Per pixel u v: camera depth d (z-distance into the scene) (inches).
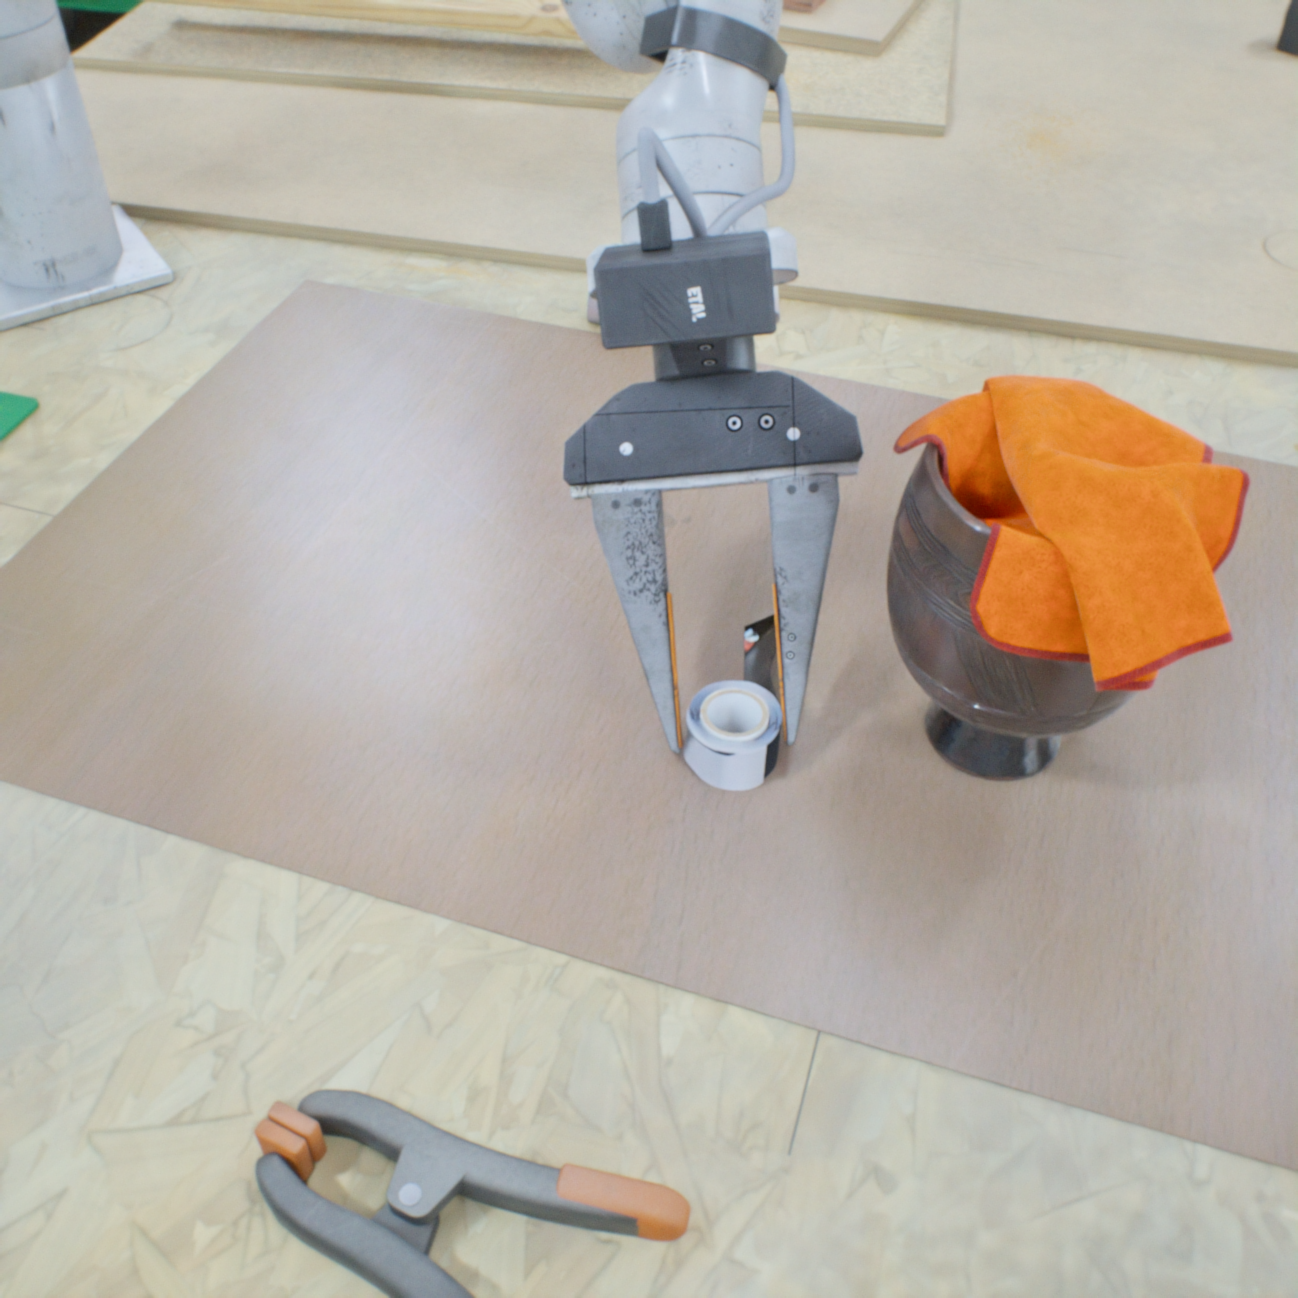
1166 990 21.68
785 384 24.45
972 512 22.69
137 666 26.91
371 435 32.73
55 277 36.98
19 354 35.50
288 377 34.58
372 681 26.65
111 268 37.95
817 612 24.58
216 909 22.80
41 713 25.96
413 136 44.49
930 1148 19.81
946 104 45.70
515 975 21.92
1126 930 22.51
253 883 23.20
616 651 27.31
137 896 22.98
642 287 19.45
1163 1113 20.13
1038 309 36.55
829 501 24.47
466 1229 18.90
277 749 25.33
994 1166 19.61
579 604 28.33
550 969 22.00
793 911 22.77
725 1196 19.28
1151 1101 20.28
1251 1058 20.79
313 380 34.48
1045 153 43.89
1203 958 22.12
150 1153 19.66
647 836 23.91
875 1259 18.63
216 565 29.18
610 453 24.75
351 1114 19.25
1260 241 39.60
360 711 26.06
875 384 34.64
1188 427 33.36
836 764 25.16
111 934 22.41
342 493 31.05
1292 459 32.43
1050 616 20.21
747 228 23.99
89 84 47.78
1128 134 45.09
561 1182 18.51
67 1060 20.73
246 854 23.55
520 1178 18.61
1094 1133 19.98
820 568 24.51
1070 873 23.36
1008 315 36.46
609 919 22.63
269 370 34.82
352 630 27.71
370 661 27.06
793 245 22.27
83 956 22.10
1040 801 24.53
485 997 21.62
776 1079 20.61
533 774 24.93
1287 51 50.69
